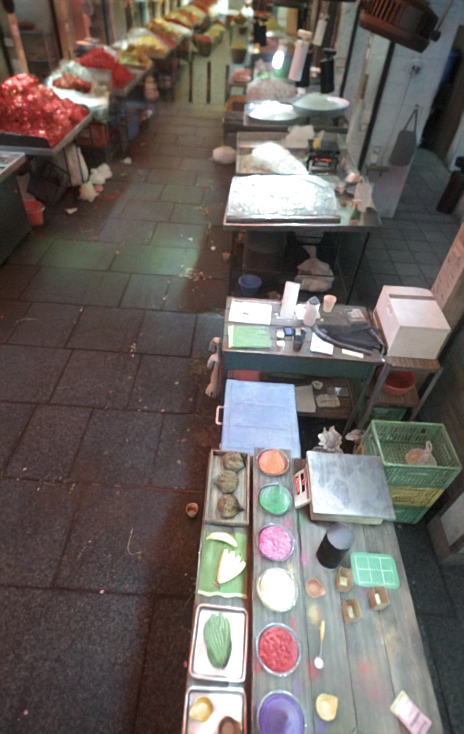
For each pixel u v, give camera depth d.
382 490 1.773
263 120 5.782
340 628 1.505
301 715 1.246
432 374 2.944
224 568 1.596
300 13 5.100
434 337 2.428
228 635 1.441
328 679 1.395
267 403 2.412
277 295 4.263
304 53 3.363
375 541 1.741
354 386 3.149
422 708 1.352
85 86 5.788
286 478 1.837
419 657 1.452
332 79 3.342
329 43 8.047
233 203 3.811
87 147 6.401
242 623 1.497
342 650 1.456
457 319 2.647
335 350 2.509
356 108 4.949
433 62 4.571
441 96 7.905
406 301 2.556
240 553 1.676
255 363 2.551
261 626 1.422
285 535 1.628
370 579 1.628
